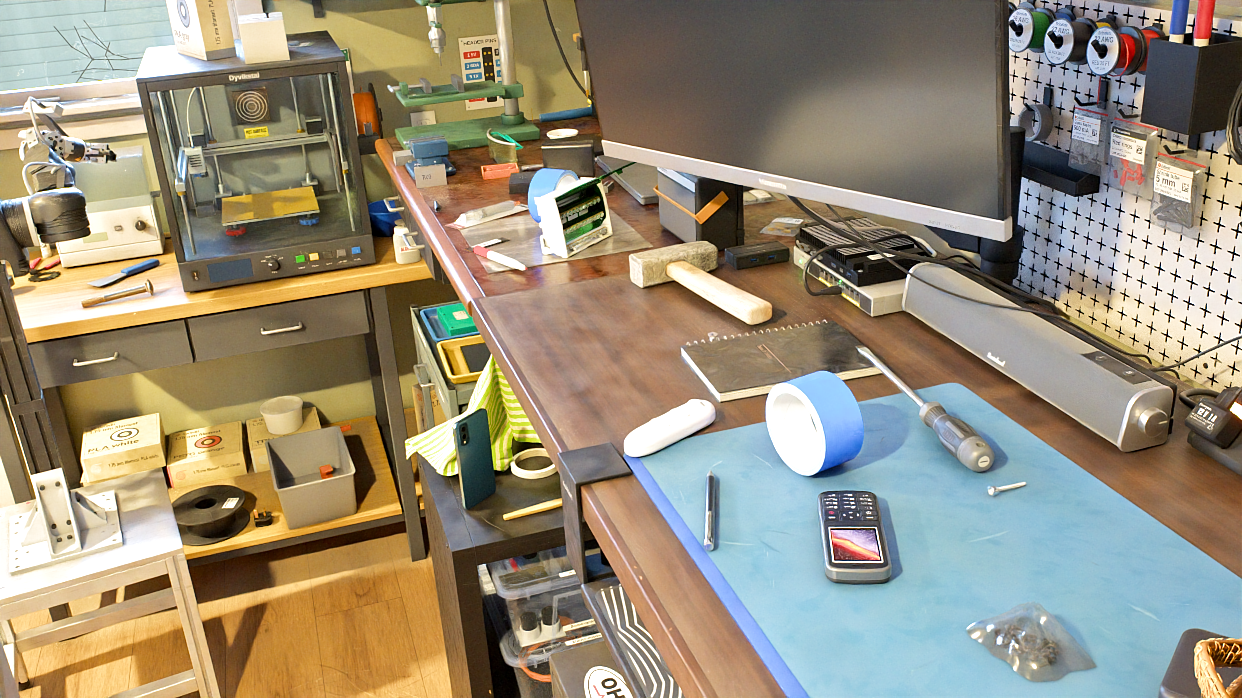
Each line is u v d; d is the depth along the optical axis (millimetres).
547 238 1824
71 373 2691
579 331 1535
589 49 1505
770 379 1334
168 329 2723
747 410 1296
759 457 1193
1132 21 1324
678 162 1481
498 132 2466
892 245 1590
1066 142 1470
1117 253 1416
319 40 2909
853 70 1207
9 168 3072
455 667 2202
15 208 2238
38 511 2459
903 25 1135
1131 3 1333
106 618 2808
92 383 3350
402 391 3665
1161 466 1134
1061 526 1045
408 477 3079
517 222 2008
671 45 1389
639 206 2061
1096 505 1074
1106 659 878
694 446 1222
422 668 2763
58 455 2452
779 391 1151
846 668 886
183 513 3015
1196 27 1159
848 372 1349
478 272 1788
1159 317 1366
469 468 1940
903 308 1515
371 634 2895
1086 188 1420
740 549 1041
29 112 2596
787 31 1247
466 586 1880
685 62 1385
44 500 2444
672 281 1688
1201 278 1292
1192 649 828
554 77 3444
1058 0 1437
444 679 2721
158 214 3093
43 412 2390
